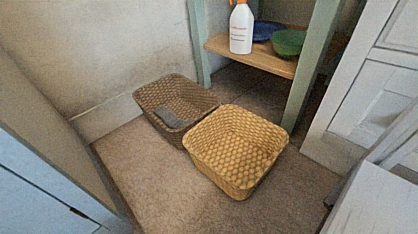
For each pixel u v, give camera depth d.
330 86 0.434
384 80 0.354
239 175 0.578
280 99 0.851
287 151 0.638
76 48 0.579
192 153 0.510
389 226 0.260
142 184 0.594
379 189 0.298
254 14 0.974
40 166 0.248
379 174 0.317
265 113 0.790
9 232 0.267
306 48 0.470
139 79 0.781
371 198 0.290
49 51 0.537
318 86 0.898
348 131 0.460
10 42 0.476
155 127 0.785
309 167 0.586
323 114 0.486
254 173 0.579
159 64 0.816
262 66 0.626
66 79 0.598
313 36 0.444
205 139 0.636
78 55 0.591
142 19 0.678
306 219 0.479
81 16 0.551
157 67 0.816
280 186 0.549
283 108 0.803
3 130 0.204
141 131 0.775
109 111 0.741
